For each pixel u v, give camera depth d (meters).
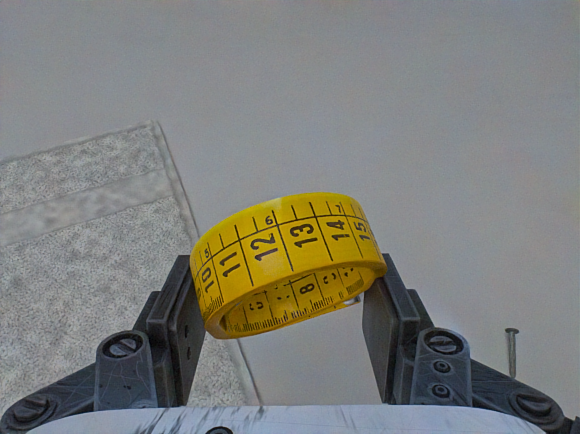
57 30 0.453
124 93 0.403
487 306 0.299
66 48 0.437
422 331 0.112
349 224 0.115
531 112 0.411
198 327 0.143
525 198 0.353
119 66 0.425
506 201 0.351
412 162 0.370
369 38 0.467
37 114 0.384
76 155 0.354
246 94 0.409
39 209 0.323
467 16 0.498
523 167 0.372
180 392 0.122
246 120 0.390
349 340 0.282
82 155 0.354
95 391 0.093
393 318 0.115
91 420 0.077
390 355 0.118
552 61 0.457
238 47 0.449
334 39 0.463
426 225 0.334
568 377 0.274
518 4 0.517
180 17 0.474
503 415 0.079
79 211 0.324
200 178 0.351
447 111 0.407
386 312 0.120
